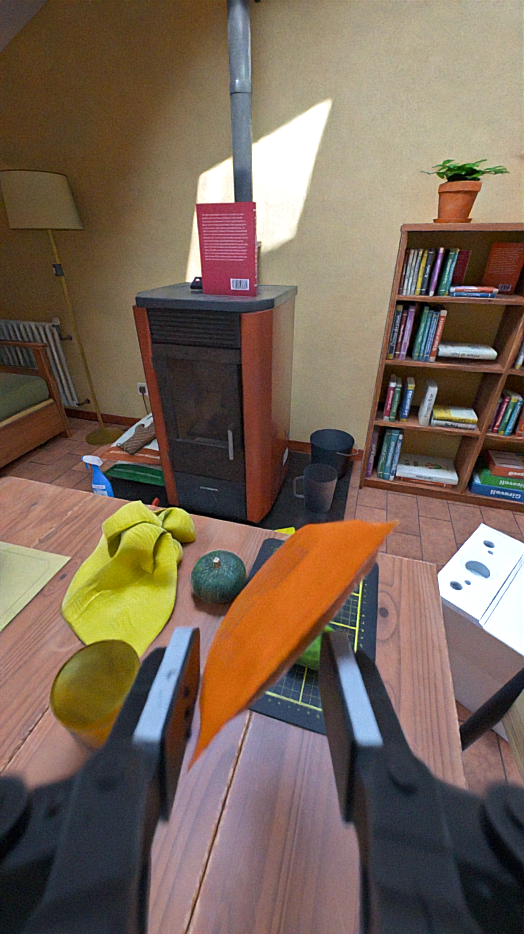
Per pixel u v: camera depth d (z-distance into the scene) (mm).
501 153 1350
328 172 1525
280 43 1368
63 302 2220
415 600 470
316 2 1289
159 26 1442
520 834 57
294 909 254
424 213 1504
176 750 81
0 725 349
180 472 1603
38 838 59
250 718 355
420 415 1725
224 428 1603
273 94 1448
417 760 68
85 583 460
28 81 1670
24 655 408
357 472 2072
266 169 1582
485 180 1400
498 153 1352
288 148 1523
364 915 61
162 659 98
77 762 325
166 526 521
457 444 1940
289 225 1665
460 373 1755
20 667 396
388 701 86
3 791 61
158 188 1743
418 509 1792
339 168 1508
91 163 1772
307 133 1480
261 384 1292
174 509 555
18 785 62
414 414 1800
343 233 1621
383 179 1486
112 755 66
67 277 2125
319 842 282
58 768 321
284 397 1608
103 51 1534
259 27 1362
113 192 1811
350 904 255
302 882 264
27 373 2234
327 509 1757
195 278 1378
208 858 277
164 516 546
